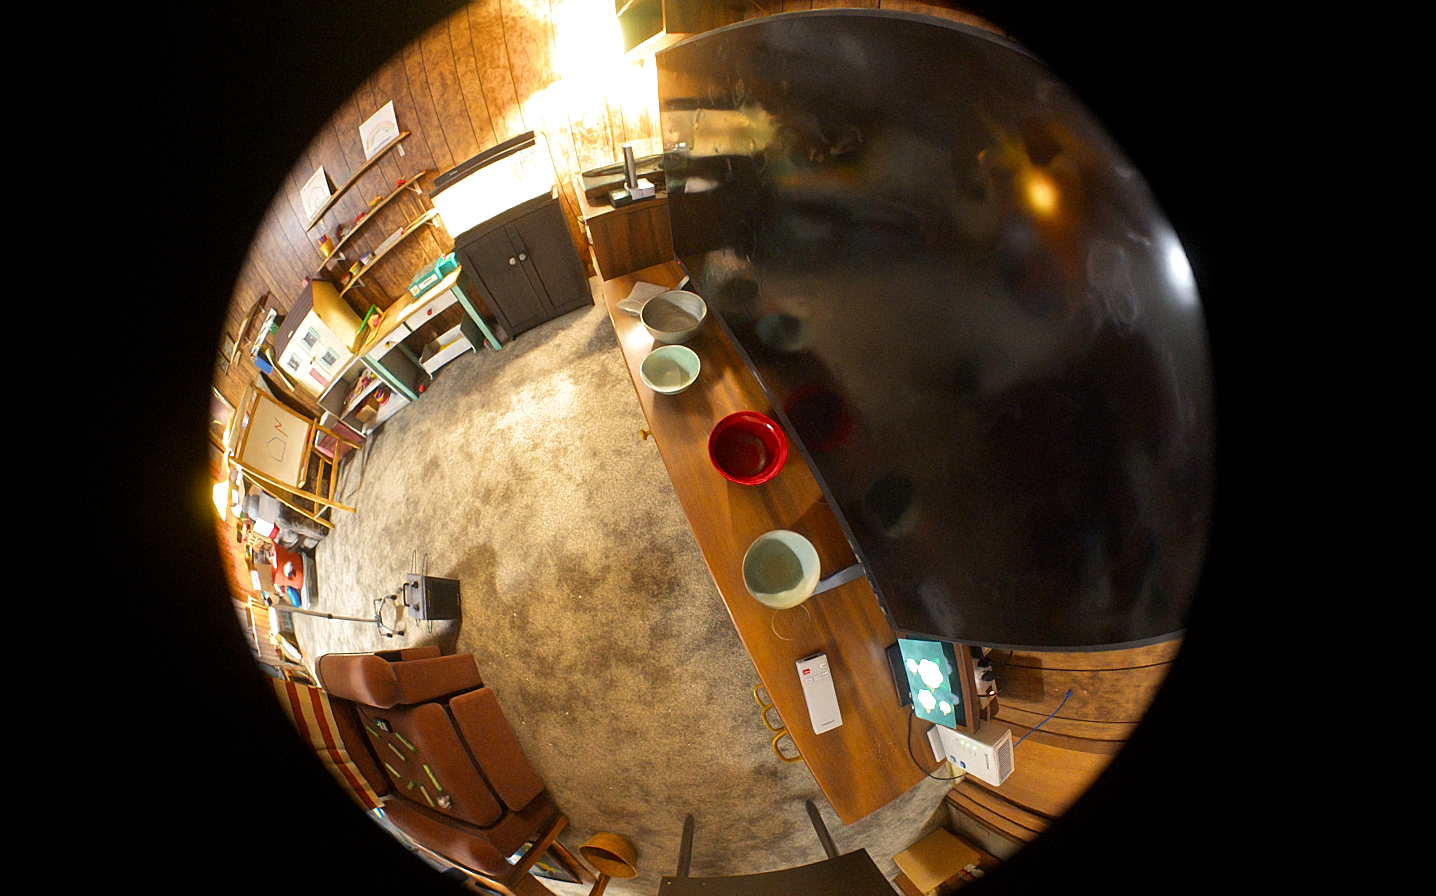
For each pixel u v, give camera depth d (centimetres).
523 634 89.2
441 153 54.5
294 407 70.3
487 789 32.7
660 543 106.4
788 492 53.1
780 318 37.5
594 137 93.1
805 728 35.4
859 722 34.9
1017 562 14.4
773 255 32.0
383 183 42.4
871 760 30.6
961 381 16.6
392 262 82.2
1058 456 10.3
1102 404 6.5
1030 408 11.7
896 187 13.4
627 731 75.6
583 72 55.3
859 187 16.1
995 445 15.2
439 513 107.5
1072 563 9.3
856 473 34.8
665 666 87.7
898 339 21.0
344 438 105.5
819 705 35.7
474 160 61.9
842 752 32.3
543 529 107.4
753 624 43.9
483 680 77.7
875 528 34.3
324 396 81.8
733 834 51.2
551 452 121.1
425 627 83.2
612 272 81.8
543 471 117.5
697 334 64.8
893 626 35.7
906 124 9.0
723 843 48.2
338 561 85.8
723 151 28.1
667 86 27.0
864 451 31.7
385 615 80.4
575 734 72.8
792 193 23.1
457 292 104.3
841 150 15.0
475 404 132.7
